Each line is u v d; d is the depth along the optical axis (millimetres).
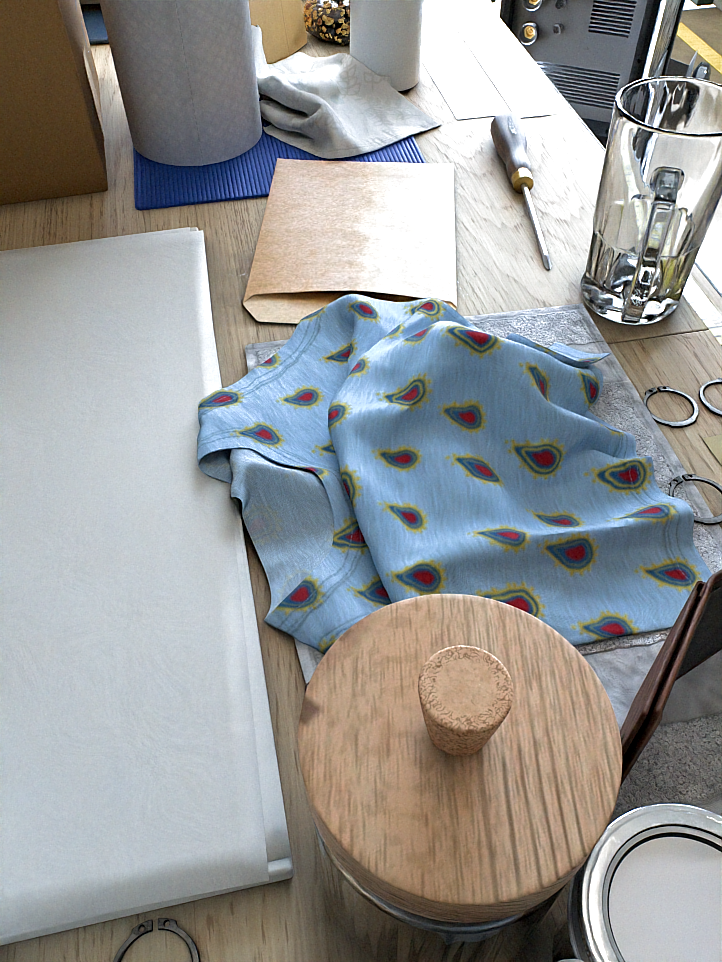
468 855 232
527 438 475
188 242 641
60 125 667
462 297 612
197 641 408
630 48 1712
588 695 264
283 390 535
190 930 334
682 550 449
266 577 448
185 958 328
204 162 738
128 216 691
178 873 337
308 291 615
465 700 233
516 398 471
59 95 650
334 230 660
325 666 272
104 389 530
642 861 271
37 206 702
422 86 849
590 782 245
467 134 779
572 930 267
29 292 600
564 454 475
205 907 340
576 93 1820
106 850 343
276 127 785
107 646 406
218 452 490
